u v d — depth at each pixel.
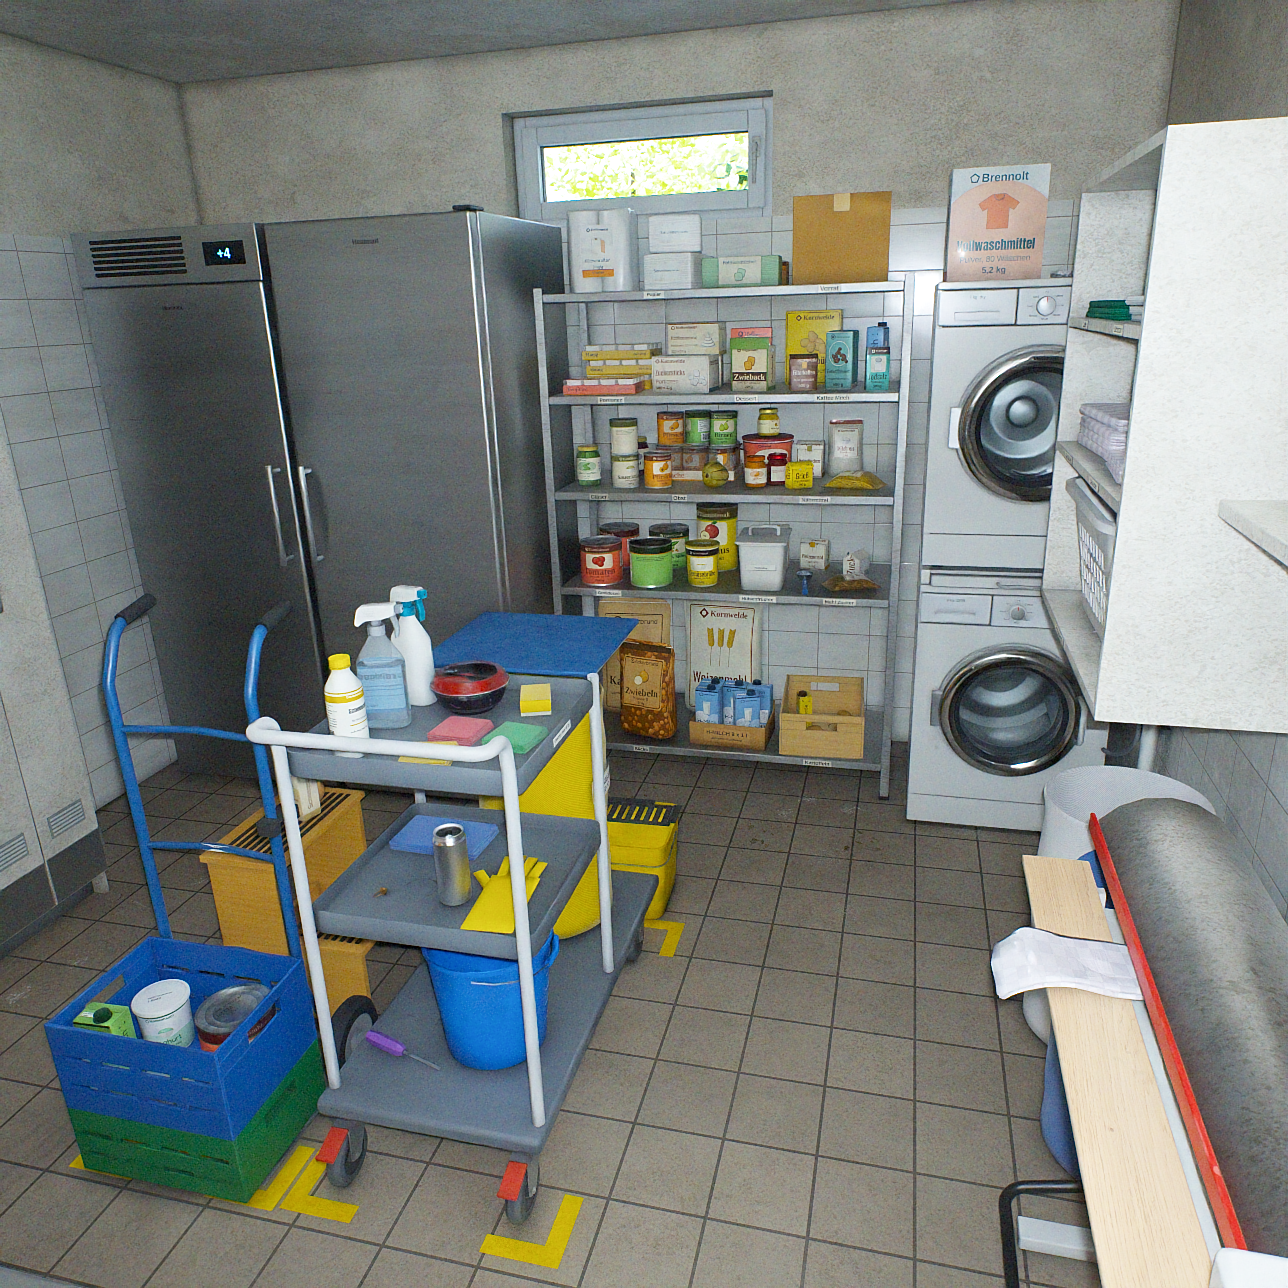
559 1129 2.169
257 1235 1.942
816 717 3.520
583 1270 1.849
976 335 2.836
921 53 3.227
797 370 3.239
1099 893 1.557
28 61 3.229
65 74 3.370
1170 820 1.485
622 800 3.068
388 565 3.334
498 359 3.140
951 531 3.030
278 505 3.366
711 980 2.630
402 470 3.208
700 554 3.498
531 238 3.356
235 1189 1.990
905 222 3.398
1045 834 2.278
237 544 3.459
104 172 3.552
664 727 3.736
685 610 3.902
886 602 3.314
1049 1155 2.061
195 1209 2.003
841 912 2.904
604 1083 2.293
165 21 3.066
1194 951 1.208
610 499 3.440
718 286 3.193
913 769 3.312
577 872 2.058
